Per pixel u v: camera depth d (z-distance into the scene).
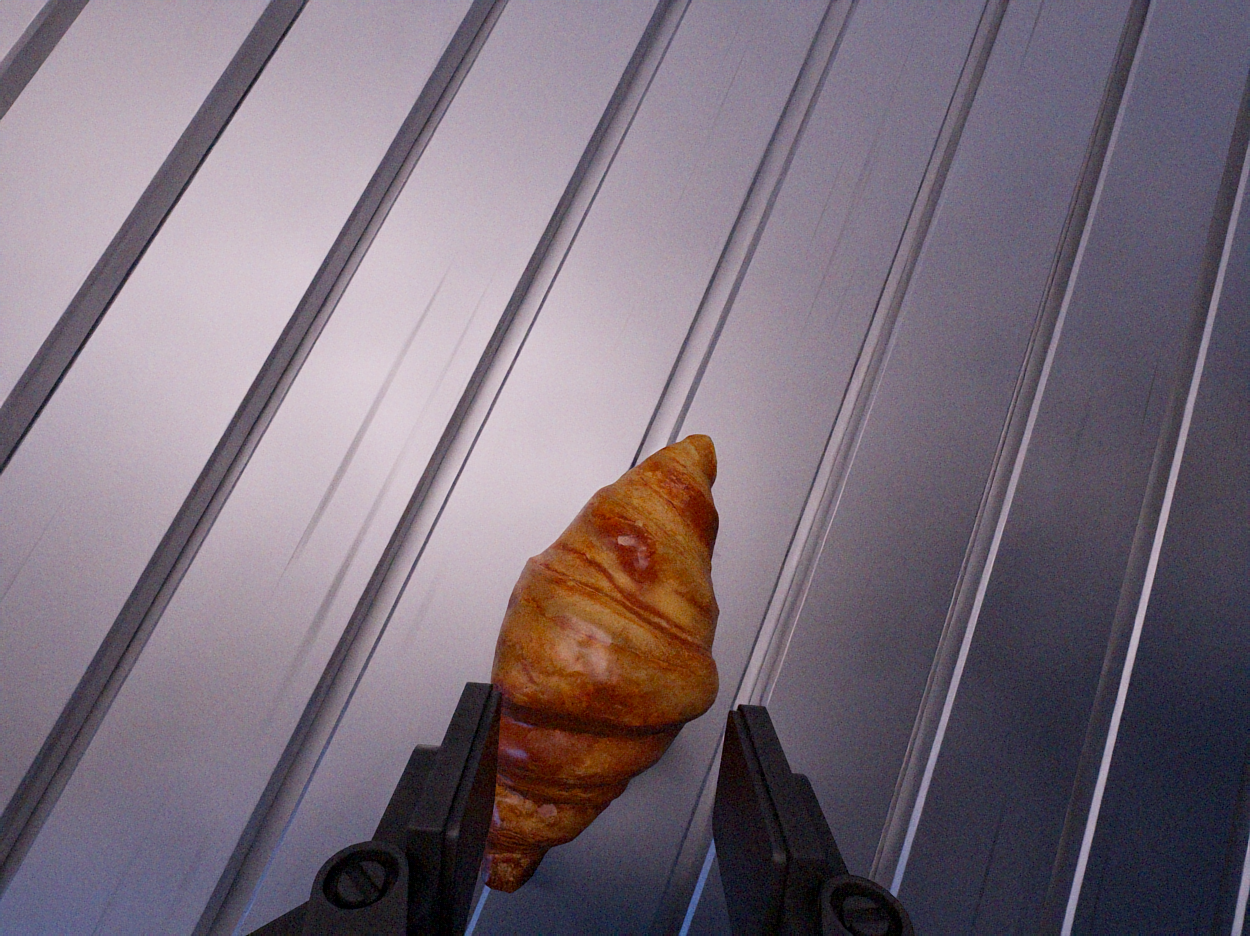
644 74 0.246
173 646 0.182
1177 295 0.248
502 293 0.212
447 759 0.103
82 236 0.197
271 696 0.183
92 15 0.209
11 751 0.172
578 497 0.204
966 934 0.198
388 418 0.200
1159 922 0.206
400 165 0.225
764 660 0.215
